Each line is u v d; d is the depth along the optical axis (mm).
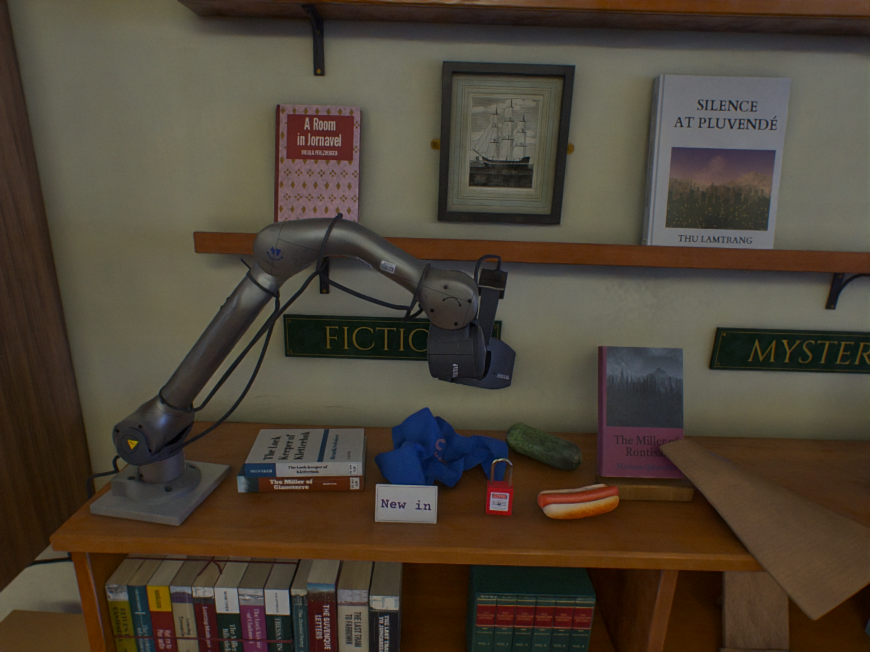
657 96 860
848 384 1033
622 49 864
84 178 929
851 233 948
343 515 766
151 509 741
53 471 983
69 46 868
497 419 1059
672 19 795
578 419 1058
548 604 767
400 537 723
